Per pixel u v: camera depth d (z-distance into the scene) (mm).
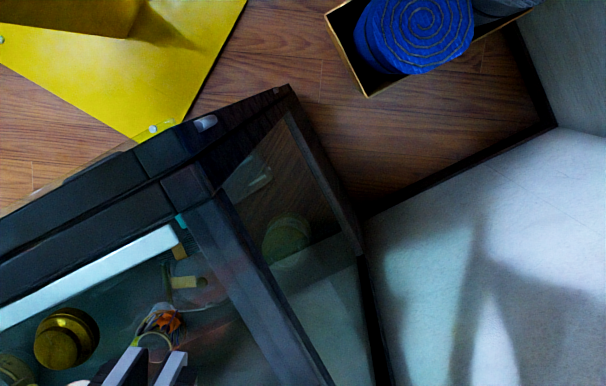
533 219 756
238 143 383
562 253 636
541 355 492
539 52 999
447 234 857
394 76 974
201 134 308
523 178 918
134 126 1172
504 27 1091
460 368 532
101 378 178
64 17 840
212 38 1120
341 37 1119
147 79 1146
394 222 1037
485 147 1170
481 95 1142
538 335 520
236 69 1146
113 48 1132
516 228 756
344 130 1171
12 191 1232
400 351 613
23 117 1188
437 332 612
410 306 699
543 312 550
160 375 177
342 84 1147
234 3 1101
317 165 845
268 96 673
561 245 654
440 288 704
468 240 797
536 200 809
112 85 1151
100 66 1142
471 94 1143
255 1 1111
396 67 648
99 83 1151
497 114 1151
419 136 1169
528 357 498
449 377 528
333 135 1174
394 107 1155
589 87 870
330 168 1037
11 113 1187
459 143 1169
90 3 894
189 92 1150
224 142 347
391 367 570
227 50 1137
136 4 1077
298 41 1128
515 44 1077
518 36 1044
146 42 1127
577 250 626
